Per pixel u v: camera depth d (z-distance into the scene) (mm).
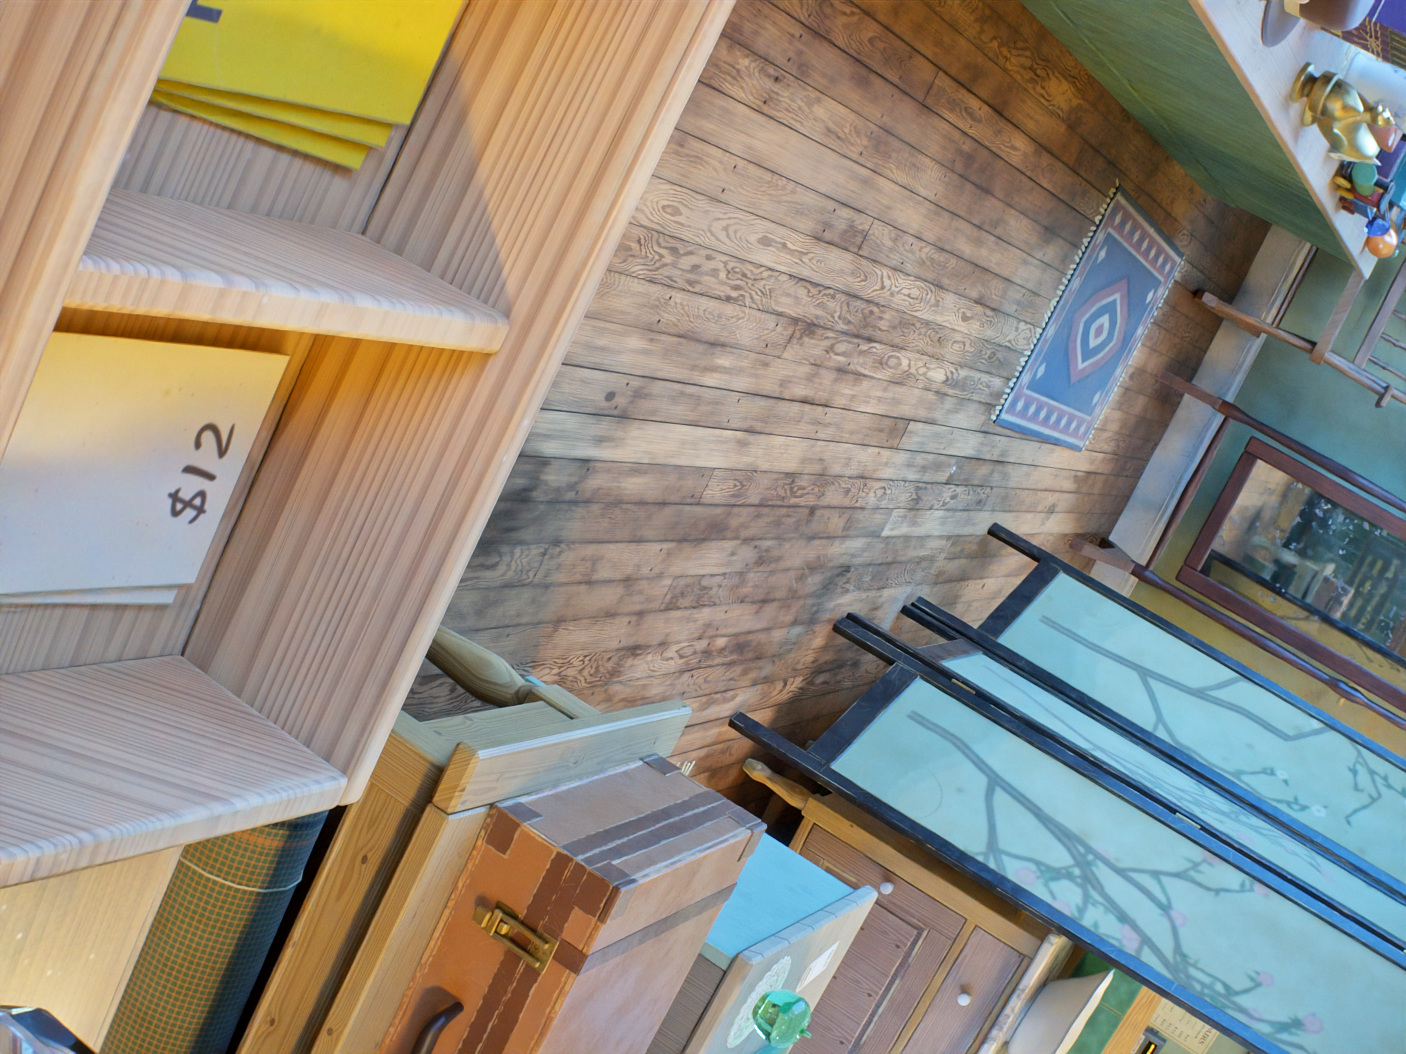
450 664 2271
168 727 323
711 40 312
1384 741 6057
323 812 2198
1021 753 3975
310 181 317
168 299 244
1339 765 4472
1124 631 4701
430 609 333
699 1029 2332
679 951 2132
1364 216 3978
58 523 301
